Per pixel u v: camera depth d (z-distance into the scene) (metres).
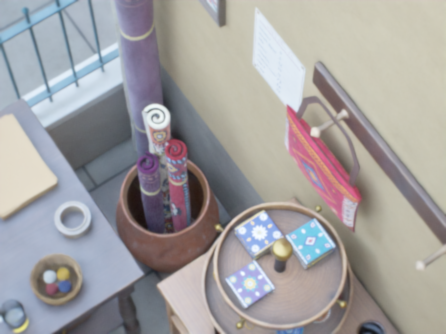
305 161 2.979
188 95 4.041
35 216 3.644
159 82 4.014
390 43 2.379
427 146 2.498
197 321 3.400
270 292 3.114
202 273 3.290
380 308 3.435
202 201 4.353
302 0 2.665
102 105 4.253
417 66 2.327
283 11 2.808
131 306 3.880
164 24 3.811
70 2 3.696
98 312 4.142
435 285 2.922
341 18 2.527
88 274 3.570
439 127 2.393
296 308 3.108
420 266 2.600
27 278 3.563
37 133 3.758
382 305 3.402
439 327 3.069
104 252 3.598
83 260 3.588
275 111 3.287
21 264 3.581
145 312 4.339
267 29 2.973
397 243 2.998
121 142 4.607
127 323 4.040
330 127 2.963
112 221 4.482
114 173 4.562
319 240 3.127
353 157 2.761
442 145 2.429
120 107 4.354
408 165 2.649
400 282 3.146
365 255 3.285
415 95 2.411
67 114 4.147
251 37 3.119
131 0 3.451
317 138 2.911
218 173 4.278
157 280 4.389
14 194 3.634
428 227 2.690
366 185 2.964
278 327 3.054
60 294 3.540
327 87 2.767
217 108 3.804
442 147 2.434
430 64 2.272
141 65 3.822
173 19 3.685
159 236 3.971
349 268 3.298
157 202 3.934
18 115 3.783
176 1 3.548
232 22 3.190
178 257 4.105
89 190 4.532
